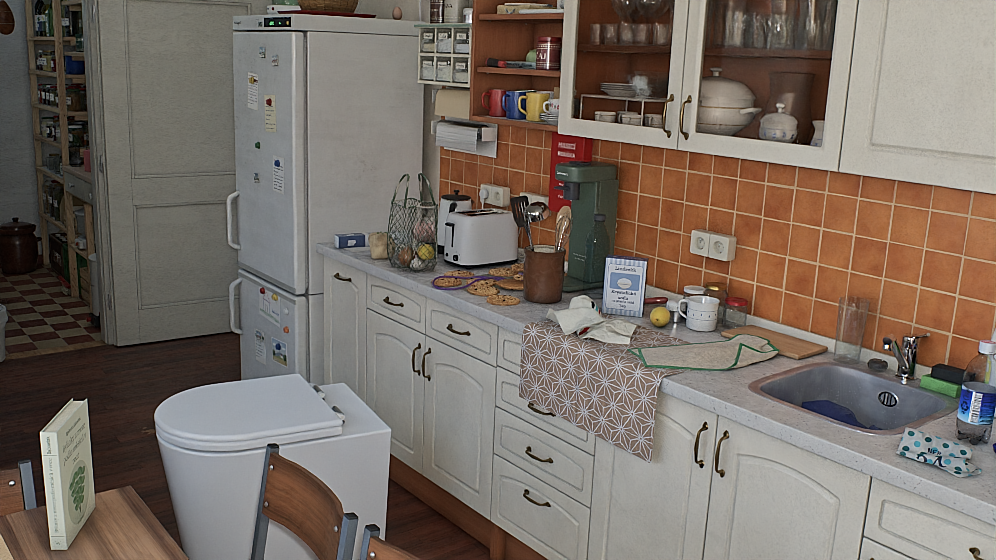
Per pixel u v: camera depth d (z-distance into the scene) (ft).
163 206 16.302
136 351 16.189
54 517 5.169
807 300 8.538
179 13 15.738
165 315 16.688
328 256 11.877
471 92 10.744
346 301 11.767
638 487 7.922
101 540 5.345
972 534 5.614
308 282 12.311
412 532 10.450
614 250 10.483
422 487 11.149
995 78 6.039
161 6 15.549
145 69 15.629
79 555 5.175
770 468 6.788
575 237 10.336
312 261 12.249
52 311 18.361
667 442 7.591
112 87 15.344
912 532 5.934
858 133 6.875
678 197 9.642
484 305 9.420
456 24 11.418
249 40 12.448
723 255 9.106
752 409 6.845
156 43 15.636
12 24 19.402
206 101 16.324
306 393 9.491
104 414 13.380
